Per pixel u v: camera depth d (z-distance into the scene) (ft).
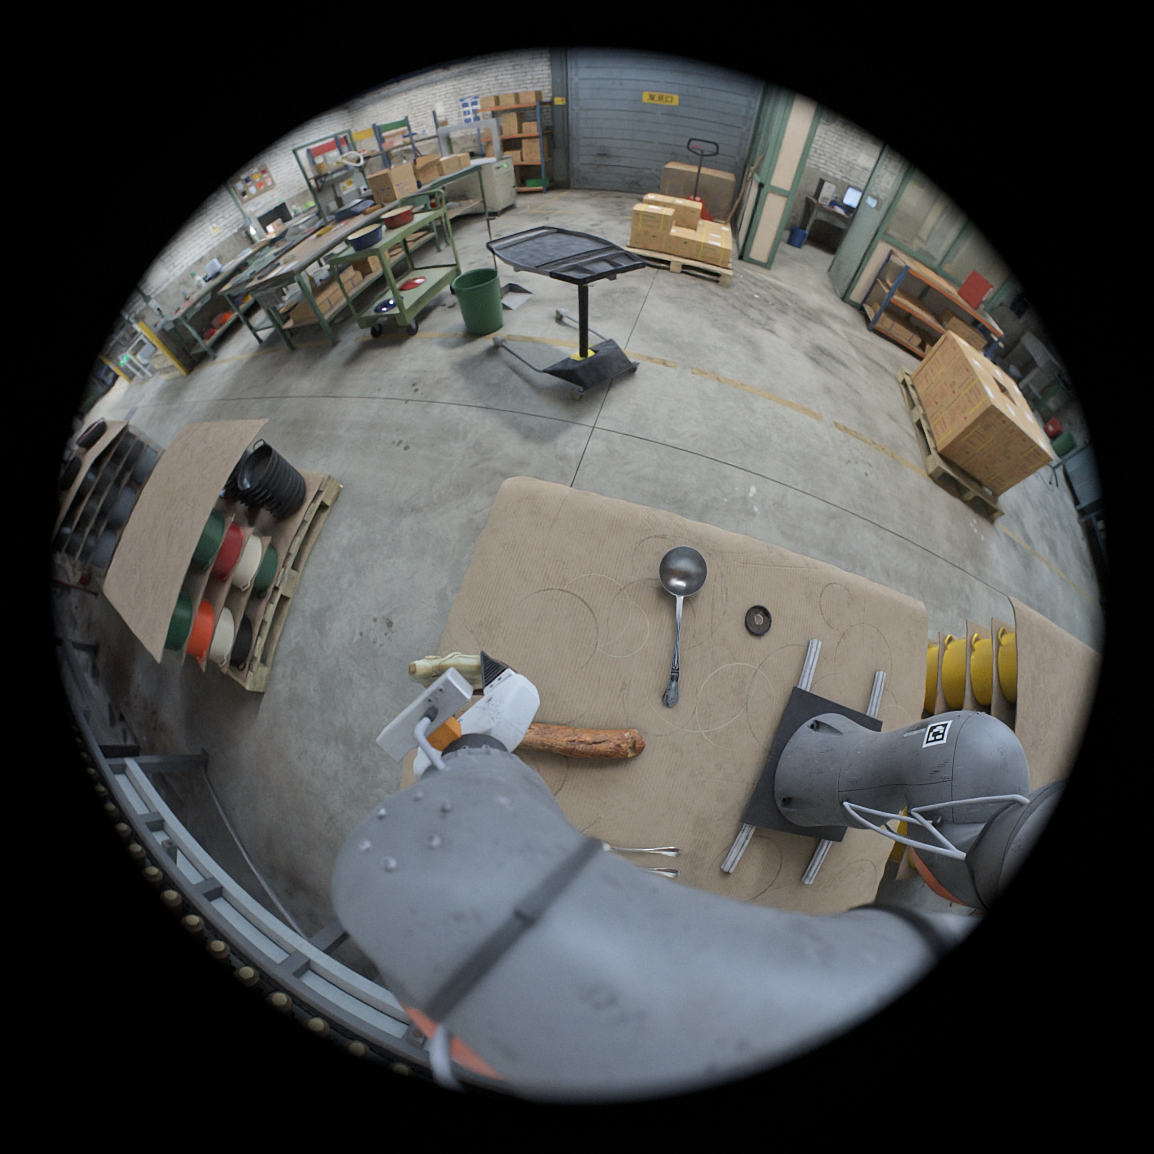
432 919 0.214
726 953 0.173
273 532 4.841
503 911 0.222
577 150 9.761
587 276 3.747
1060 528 5.431
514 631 2.268
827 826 1.695
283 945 1.709
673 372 6.331
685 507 5.352
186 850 1.922
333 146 4.865
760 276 8.274
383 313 6.298
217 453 3.377
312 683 4.521
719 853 1.773
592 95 6.719
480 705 0.997
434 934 0.200
